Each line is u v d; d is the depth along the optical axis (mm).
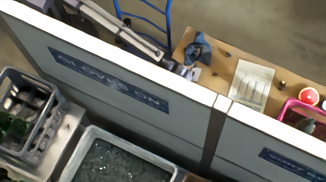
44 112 2959
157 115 2748
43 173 3229
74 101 3474
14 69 3024
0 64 4237
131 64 2224
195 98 2183
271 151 2336
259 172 2869
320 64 4193
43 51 2619
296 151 2189
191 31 3424
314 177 2403
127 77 2345
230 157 2860
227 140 2551
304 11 4309
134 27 4298
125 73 2301
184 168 3895
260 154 2473
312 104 3245
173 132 2946
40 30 2294
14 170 3236
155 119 2855
